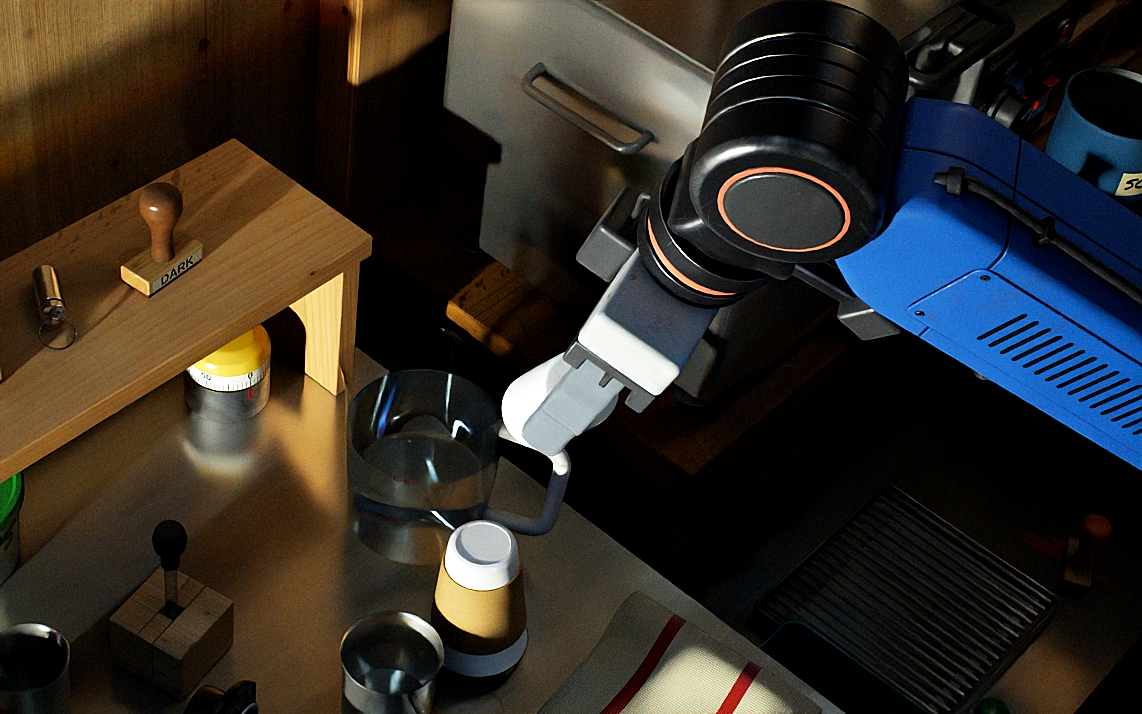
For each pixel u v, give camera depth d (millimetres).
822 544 1702
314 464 1376
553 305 1527
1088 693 1648
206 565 1299
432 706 1241
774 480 1779
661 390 898
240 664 1246
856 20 808
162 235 1241
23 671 1196
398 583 1309
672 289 892
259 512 1338
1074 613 1710
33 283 1235
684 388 1429
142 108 1440
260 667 1246
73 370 1200
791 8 811
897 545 1715
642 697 1259
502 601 1208
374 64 1462
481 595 1199
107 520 1316
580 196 1403
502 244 1492
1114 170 1607
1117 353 849
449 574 1206
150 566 1293
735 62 812
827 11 807
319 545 1324
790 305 1441
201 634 1204
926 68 1392
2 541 1236
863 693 1574
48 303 1216
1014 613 1672
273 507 1343
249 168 1360
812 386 1522
